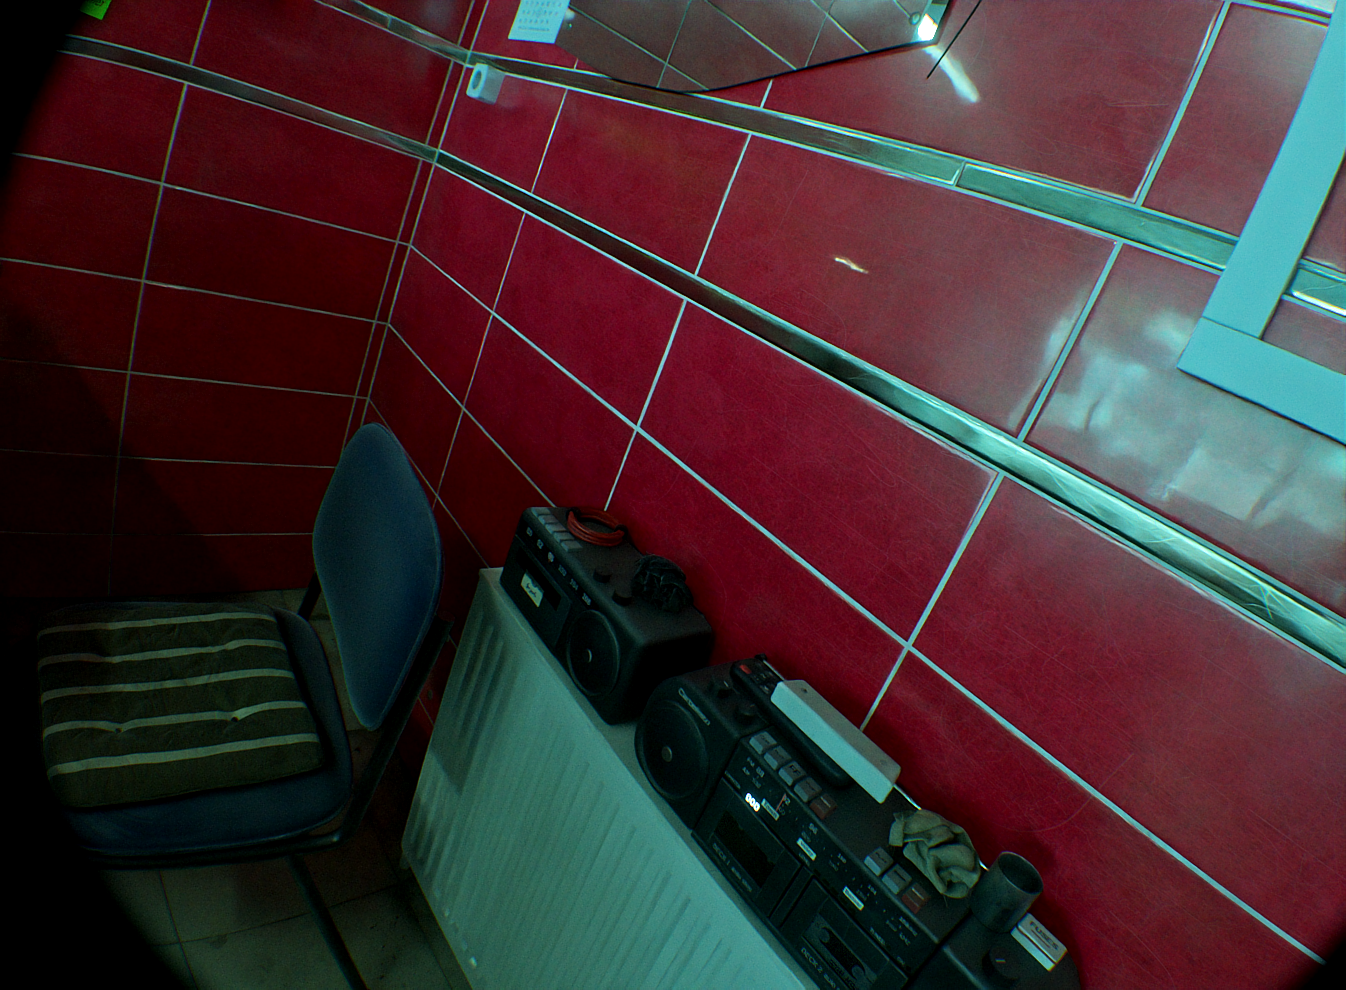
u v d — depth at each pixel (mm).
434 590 748
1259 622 496
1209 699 513
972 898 550
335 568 950
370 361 1666
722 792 657
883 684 709
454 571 1332
